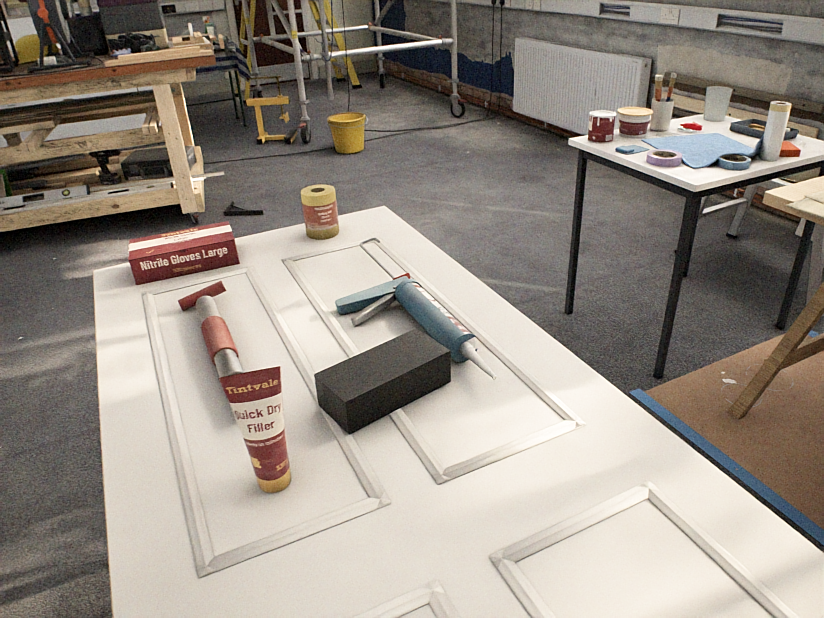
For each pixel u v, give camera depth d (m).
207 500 0.812
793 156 1.976
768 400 2.064
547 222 3.462
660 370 2.178
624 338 2.433
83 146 3.354
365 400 0.899
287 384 1.025
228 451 0.892
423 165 4.462
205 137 5.502
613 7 4.094
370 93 6.802
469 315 1.187
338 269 1.383
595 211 3.571
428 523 0.764
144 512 0.797
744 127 2.209
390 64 7.627
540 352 1.069
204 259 1.395
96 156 3.710
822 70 2.965
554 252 3.128
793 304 2.589
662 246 3.132
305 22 6.330
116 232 3.654
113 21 3.473
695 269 2.902
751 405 1.948
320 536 0.754
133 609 0.675
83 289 3.028
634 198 3.722
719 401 2.074
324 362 1.075
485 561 0.712
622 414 0.920
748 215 3.430
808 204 1.586
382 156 4.703
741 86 3.401
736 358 2.279
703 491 0.783
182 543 0.752
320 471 0.850
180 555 0.737
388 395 0.926
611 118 2.141
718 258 2.990
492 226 3.448
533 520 0.759
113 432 0.938
